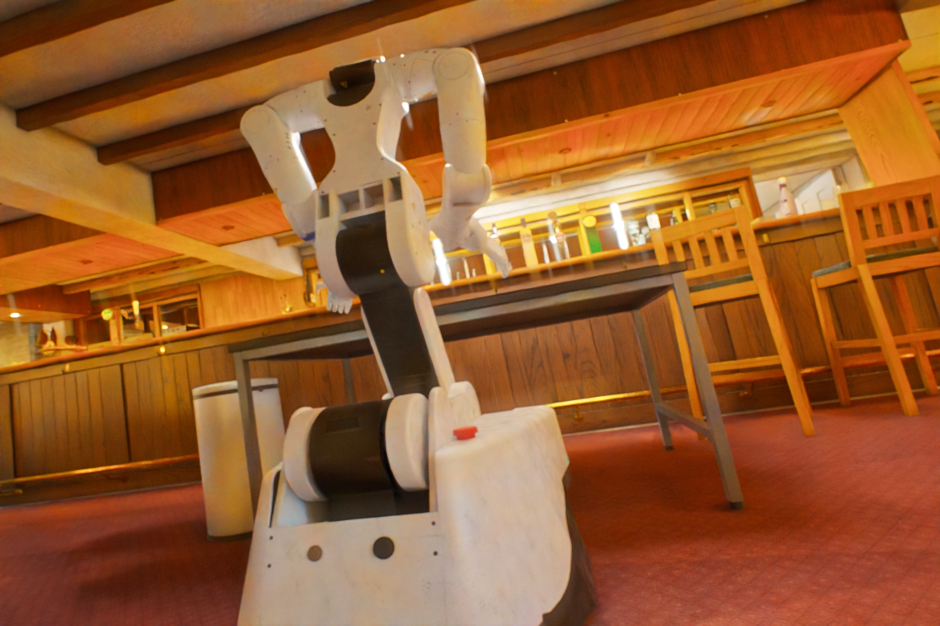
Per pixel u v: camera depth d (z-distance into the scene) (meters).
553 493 0.827
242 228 3.486
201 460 1.755
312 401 3.152
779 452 1.690
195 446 3.285
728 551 0.994
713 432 1.247
